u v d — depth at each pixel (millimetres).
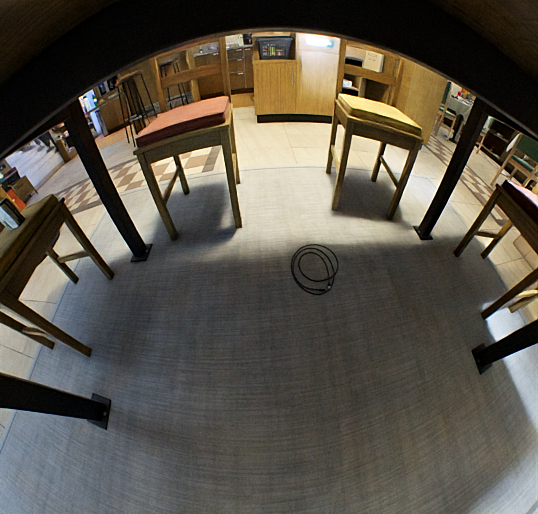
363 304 660
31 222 307
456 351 490
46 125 248
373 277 727
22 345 473
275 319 646
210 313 662
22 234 276
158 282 741
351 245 831
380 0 98
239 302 687
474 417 335
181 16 108
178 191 1148
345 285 712
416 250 803
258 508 310
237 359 568
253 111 2298
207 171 1287
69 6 55
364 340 580
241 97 3099
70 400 295
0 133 102
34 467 227
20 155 1651
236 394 504
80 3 59
